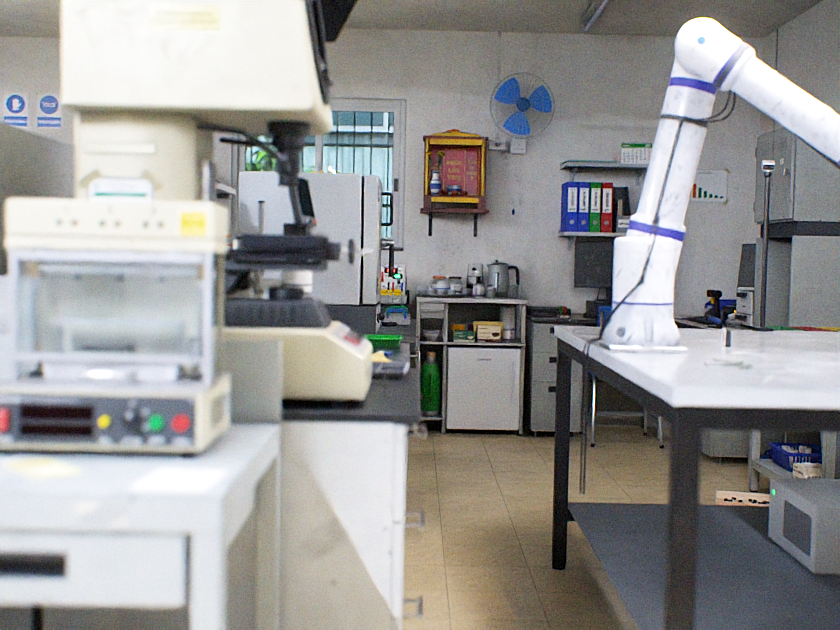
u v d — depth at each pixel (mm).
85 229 1817
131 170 2252
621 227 7148
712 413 2120
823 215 5426
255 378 2131
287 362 2234
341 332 2385
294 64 2174
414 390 2552
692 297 7454
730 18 6808
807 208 5424
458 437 6902
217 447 1863
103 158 2250
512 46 7360
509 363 6948
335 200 3993
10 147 2394
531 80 7097
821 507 3143
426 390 6998
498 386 6955
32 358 1826
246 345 2127
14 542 1506
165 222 1818
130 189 2252
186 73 2173
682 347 2901
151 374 1836
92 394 1739
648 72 7376
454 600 3608
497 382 6954
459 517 4768
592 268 7216
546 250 7431
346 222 3997
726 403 2109
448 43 7356
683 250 7438
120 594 1510
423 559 4091
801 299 5446
